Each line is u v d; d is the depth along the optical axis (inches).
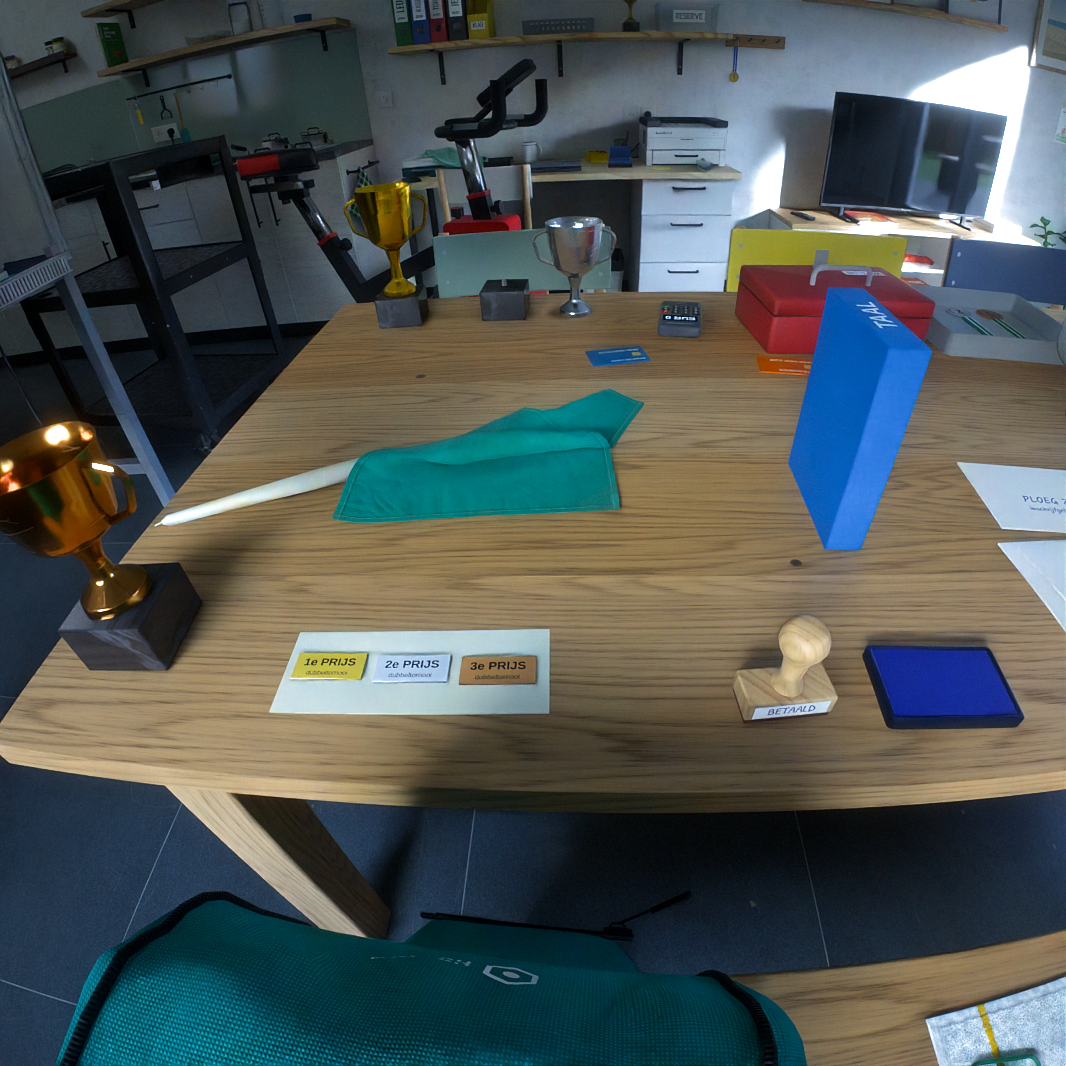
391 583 19.59
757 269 34.61
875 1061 16.58
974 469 22.84
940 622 16.88
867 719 14.60
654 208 99.58
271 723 15.54
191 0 95.02
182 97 107.41
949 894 34.92
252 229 105.15
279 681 16.64
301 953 7.63
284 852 23.68
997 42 90.18
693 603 18.18
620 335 35.32
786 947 33.91
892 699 14.52
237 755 14.79
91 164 75.48
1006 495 21.39
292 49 102.12
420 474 24.47
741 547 20.04
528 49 102.04
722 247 103.13
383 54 103.22
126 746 15.02
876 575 18.61
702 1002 7.22
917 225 107.68
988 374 30.04
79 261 108.87
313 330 121.36
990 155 98.68
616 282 114.54
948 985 18.05
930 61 95.41
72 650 17.80
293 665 17.02
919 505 21.31
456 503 22.77
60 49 96.44
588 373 31.30
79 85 104.27
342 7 97.40
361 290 79.41
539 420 26.88
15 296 45.64
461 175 87.31
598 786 13.79
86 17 95.01
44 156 113.63
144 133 111.90
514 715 15.45
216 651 17.60
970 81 96.39
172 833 41.49
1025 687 14.80
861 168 104.24
